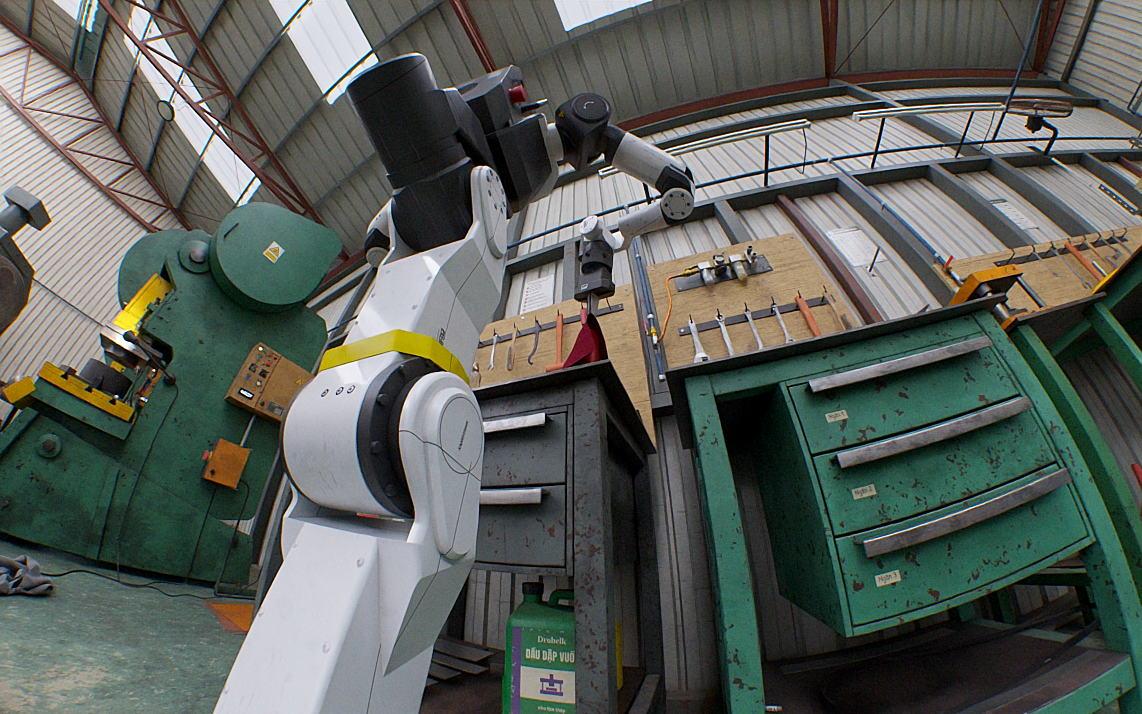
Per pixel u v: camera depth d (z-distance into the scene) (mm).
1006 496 233
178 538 840
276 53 2174
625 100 2946
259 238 1454
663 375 1128
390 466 194
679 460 1081
